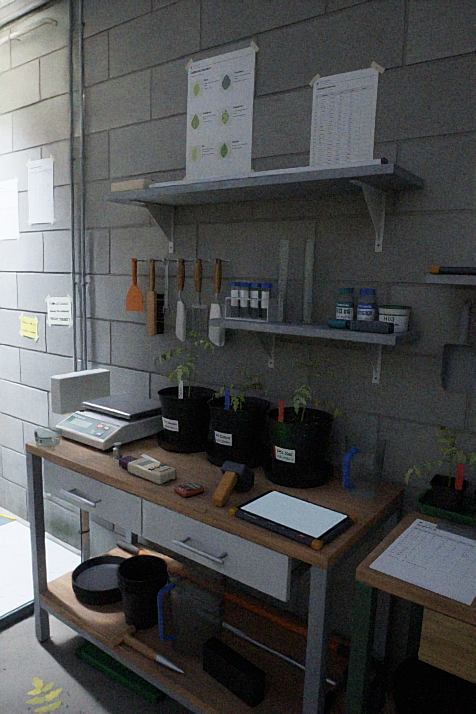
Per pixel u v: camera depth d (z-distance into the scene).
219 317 1.853
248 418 1.630
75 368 2.431
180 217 1.964
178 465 1.669
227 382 1.919
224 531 1.317
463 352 1.401
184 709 1.670
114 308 2.249
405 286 1.486
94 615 1.795
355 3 1.472
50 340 2.564
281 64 1.637
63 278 2.444
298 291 1.696
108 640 1.677
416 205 1.440
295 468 1.525
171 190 1.658
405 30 1.402
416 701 1.229
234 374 1.895
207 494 1.455
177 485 1.511
